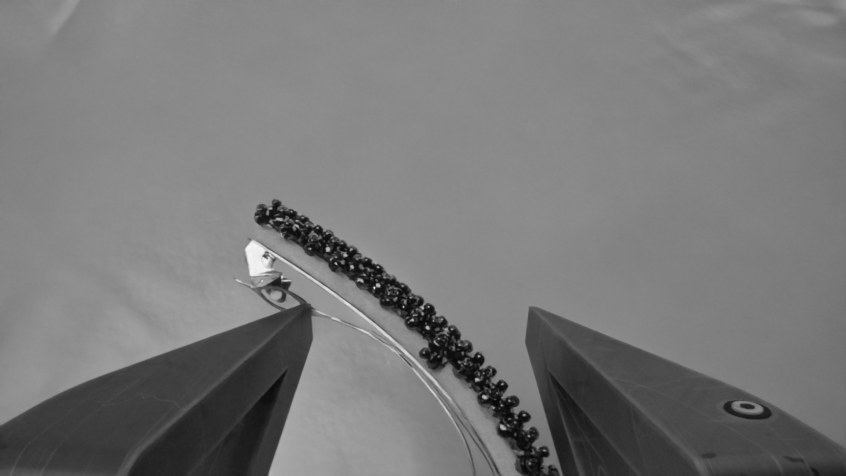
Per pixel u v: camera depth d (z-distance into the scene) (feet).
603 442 0.381
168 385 0.296
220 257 0.732
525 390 0.677
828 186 0.815
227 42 0.882
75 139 0.798
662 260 0.755
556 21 0.927
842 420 0.676
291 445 0.641
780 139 0.846
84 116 0.815
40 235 0.735
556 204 0.784
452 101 0.850
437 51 0.890
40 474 0.221
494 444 0.418
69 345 0.677
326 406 0.661
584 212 0.781
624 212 0.783
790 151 0.838
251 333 0.384
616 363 0.342
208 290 0.713
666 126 0.847
